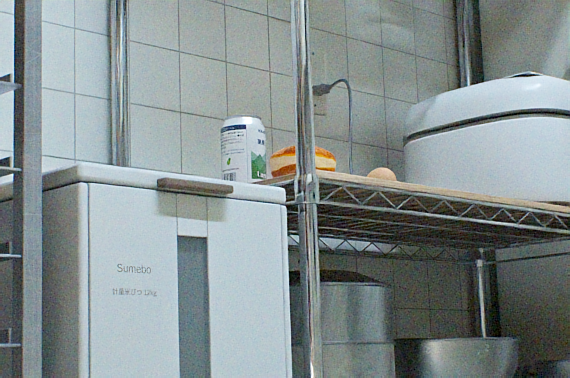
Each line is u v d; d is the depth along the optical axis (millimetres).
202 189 1323
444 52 2411
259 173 1710
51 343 1234
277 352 1386
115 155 1755
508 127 1941
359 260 2136
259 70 2029
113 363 1221
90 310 1212
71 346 1208
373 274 2156
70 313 1215
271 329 1385
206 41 1953
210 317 1323
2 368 1296
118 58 1780
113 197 1253
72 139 1735
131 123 1817
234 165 1705
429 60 2372
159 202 1296
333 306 1613
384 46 2278
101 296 1223
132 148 1811
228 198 1376
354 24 2225
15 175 1209
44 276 1255
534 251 2301
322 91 2079
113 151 1759
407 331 2199
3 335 1189
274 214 1416
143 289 1263
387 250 2194
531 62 2349
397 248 2215
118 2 1795
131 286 1252
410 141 2103
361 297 1633
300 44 1500
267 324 1381
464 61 2409
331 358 1599
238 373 1339
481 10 2451
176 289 1294
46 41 1729
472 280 2362
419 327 2225
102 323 1219
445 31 2425
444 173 2013
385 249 2190
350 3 2226
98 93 1781
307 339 1437
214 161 1925
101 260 1230
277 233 1415
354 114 2186
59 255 1239
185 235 1315
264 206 1407
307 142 1478
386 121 2248
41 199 1208
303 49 1499
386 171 1740
